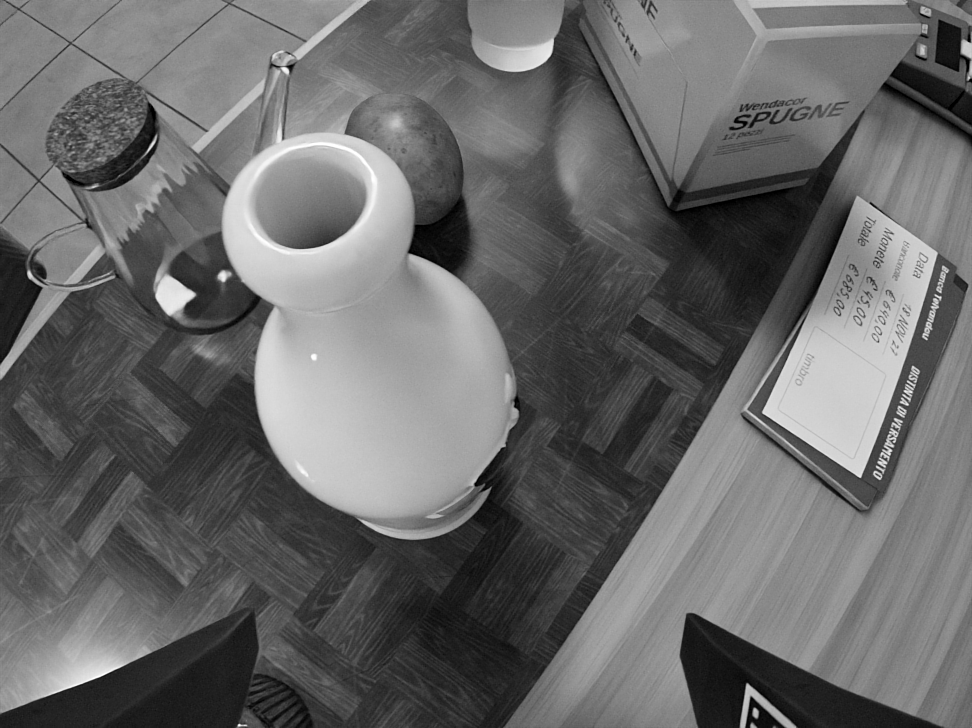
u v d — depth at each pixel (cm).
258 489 35.9
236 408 37.4
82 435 36.3
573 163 44.1
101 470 35.6
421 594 34.4
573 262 41.5
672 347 39.9
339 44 47.2
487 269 41.1
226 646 9.8
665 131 39.8
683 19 33.3
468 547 35.4
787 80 31.0
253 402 37.6
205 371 38.1
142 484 35.5
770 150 37.9
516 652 33.6
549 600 34.6
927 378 39.1
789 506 36.9
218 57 139.9
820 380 38.7
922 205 45.0
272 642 33.1
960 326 41.6
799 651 34.0
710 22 30.9
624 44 41.5
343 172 12.0
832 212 44.1
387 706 32.3
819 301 40.5
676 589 35.1
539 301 40.5
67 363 37.8
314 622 33.6
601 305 40.6
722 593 35.1
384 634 33.6
